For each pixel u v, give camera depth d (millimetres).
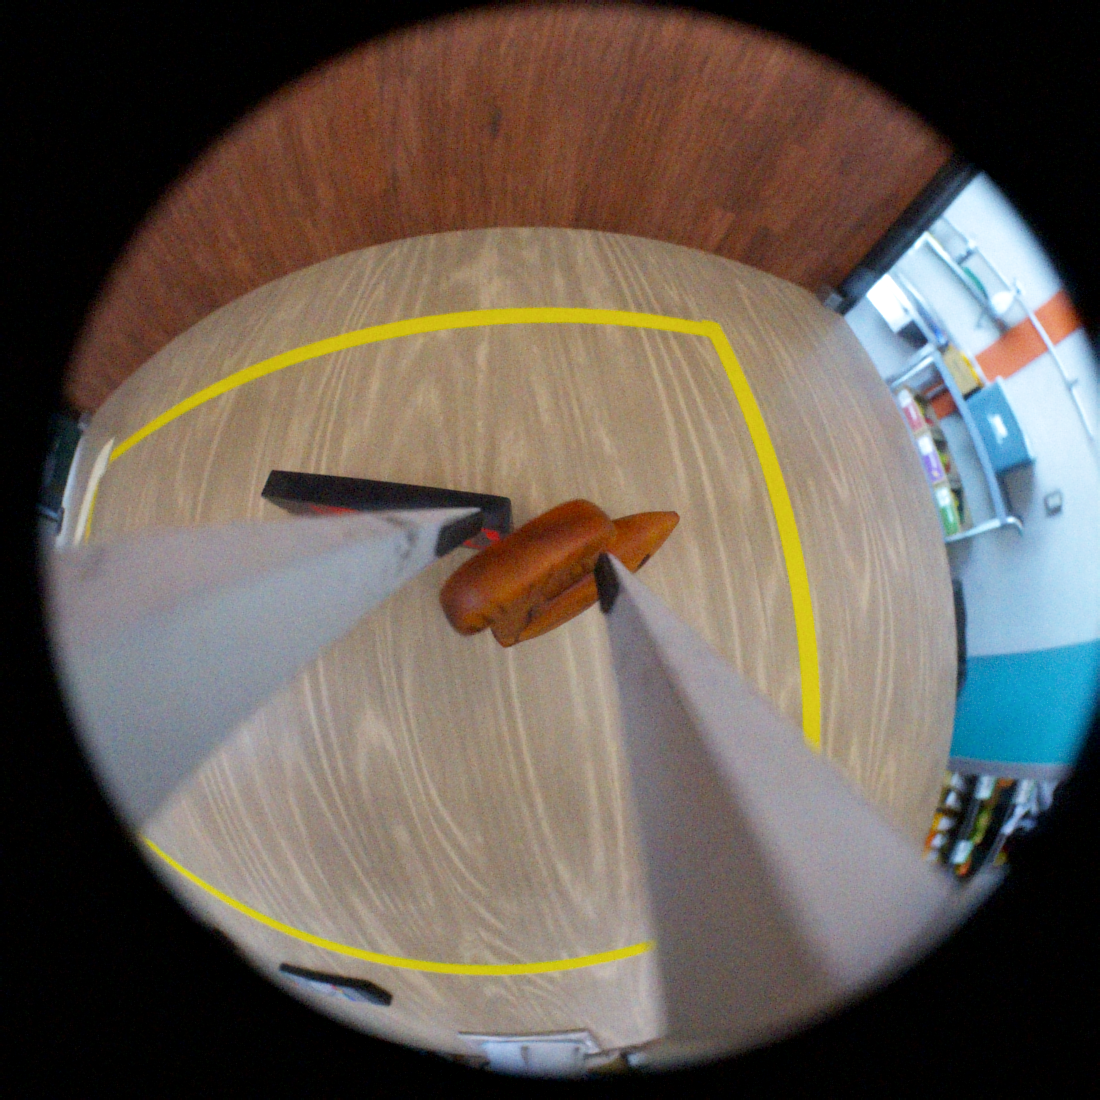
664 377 269
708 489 247
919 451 967
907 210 148
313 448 200
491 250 287
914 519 310
